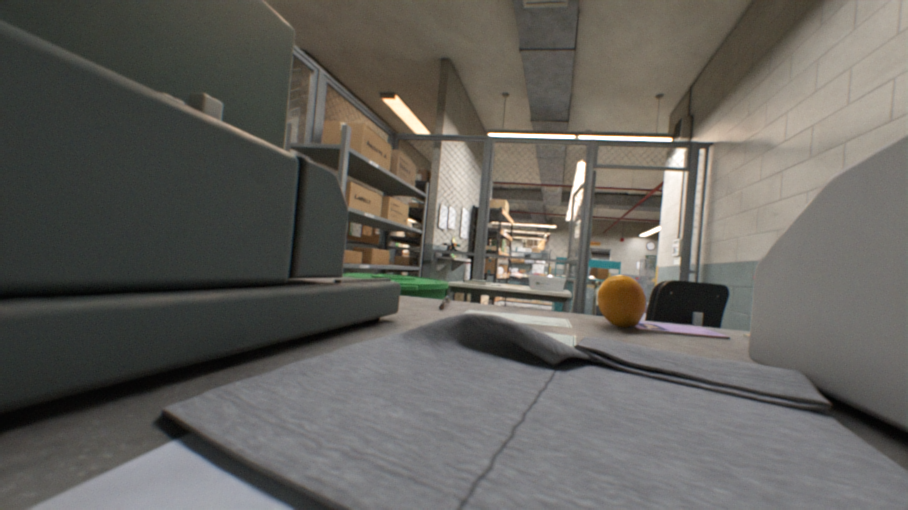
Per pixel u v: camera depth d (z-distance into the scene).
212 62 0.551
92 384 0.121
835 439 0.143
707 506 0.091
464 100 3.822
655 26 2.609
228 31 0.572
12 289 0.107
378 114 4.641
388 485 0.089
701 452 0.121
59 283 0.116
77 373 0.116
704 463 0.114
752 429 0.145
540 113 3.577
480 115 4.401
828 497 0.101
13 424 0.109
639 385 0.193
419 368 0.190
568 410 0.148
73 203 0.118
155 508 0.080
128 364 0.130
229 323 0.170
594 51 2.960
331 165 2.210
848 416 0.184
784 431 0.146
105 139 0.124
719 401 0.178
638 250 11.352
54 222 0.114
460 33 2.878
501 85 3.638
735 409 0.168
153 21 0.470
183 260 0.154
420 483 0.091
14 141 0.104
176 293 0.149
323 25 2.927
